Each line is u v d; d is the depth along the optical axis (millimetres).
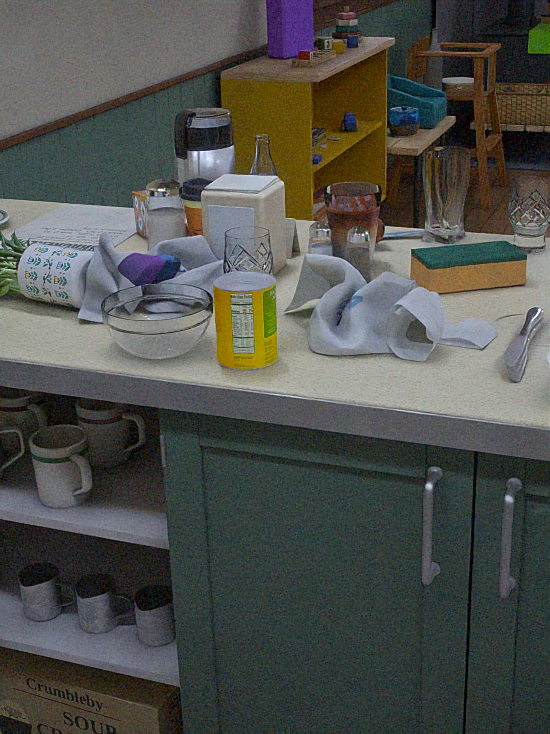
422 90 5231
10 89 2602
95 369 1395
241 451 1389
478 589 1343
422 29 6101
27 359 1428
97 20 2929
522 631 1352
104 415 1689
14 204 2143
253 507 1423
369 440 1318
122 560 1912
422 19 6077
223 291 1342
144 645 1695
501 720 1404
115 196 3120
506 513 1245
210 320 1535
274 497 1406
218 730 1584
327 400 1295
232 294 1337
